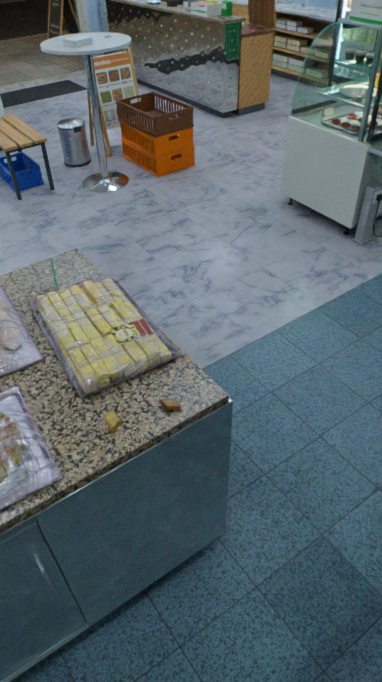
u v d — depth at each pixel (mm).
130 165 4460
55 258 1756
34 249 3429
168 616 1661
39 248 3437
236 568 1778
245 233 3522
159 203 3893
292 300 2936
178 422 1200
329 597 1694
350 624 1627
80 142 4332
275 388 2422
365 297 2943
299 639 1598
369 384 2426
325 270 3160
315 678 1513
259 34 4970
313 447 2160
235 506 1961
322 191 3435
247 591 1717
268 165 4394
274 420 2276
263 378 2473
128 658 1568
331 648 1575
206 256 3310
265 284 3061
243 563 1791
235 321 2805
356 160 3092
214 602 1692
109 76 4327
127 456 1144
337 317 2811
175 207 3837
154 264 3253
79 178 4281
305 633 1611
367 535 1856
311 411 2310
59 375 1327
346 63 2994
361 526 1884
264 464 2102
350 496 1980
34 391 1285
